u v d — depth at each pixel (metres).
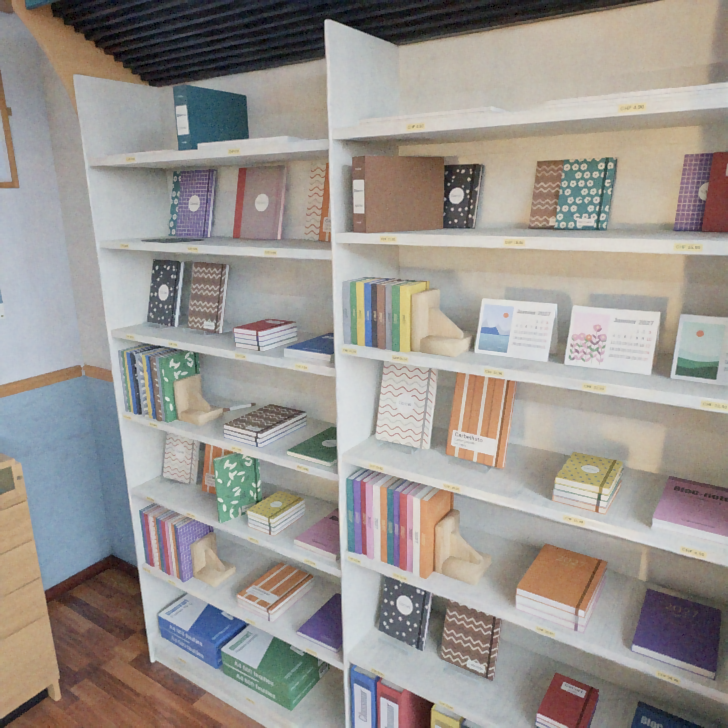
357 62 1.339
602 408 1.399
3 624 1.881
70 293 2.519
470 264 1.497
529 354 1.266
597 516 1.190
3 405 2.352
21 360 2.387
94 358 2.556
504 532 1.622
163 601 2.271
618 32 1.206
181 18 1.553
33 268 2.378
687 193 1.177
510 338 1.289
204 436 1.787
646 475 1.357
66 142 2.315
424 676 1.581
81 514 2.703
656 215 1.245
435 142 1.455
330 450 1.636
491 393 1.407
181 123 1.571
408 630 1.685
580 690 1.457
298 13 1.430
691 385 1.082
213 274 1.831
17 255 2.320
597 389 1.113
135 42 1.710
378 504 1.493
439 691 1.532
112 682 2.177
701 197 1.164
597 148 1.277
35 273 2.387
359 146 1.388
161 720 2.014
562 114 1.038
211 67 1.735
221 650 2.044
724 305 1.215
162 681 2.177
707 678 1.149
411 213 1.354
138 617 2.513
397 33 1.408
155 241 1.744
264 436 1.699
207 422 1.887
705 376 1.091
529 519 1.571
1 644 1.885
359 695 1.670
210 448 2.022
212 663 2.098
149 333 1.865
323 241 1.649
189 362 1.937
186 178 1.928
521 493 1.286
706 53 1.135
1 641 1.883
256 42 1.584
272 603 1.873
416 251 1.571
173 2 1.481
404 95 1.489
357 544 1.562
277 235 1.722
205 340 1.759
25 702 2.051
